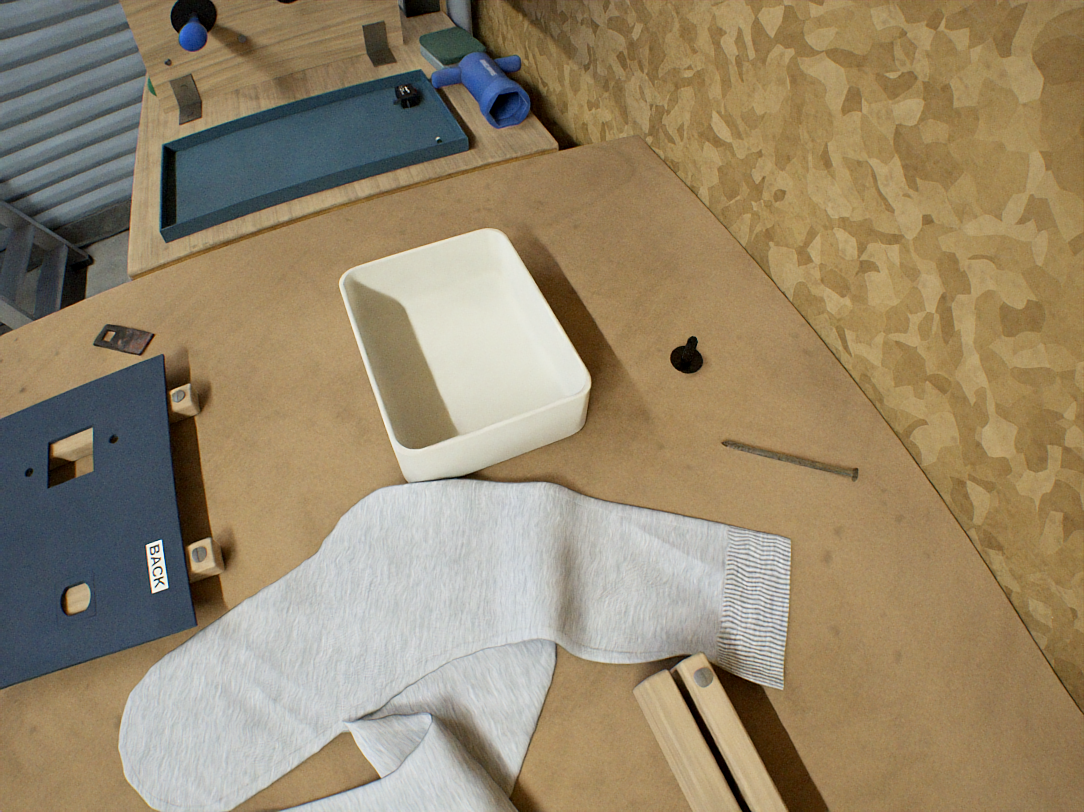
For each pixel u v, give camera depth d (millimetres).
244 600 272
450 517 297
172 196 473
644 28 428
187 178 487
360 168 471
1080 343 208
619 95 502
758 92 347
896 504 303
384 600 273
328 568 282
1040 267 216
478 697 251
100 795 217
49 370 348
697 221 423
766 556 287
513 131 518
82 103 1409
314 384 343
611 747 242
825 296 361
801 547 291
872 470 315
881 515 300
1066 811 212
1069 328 211
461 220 420
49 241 1541
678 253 404
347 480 310
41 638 241
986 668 252
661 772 235
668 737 222
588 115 569
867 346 340
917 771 228
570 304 378
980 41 202
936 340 288
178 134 533
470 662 259
